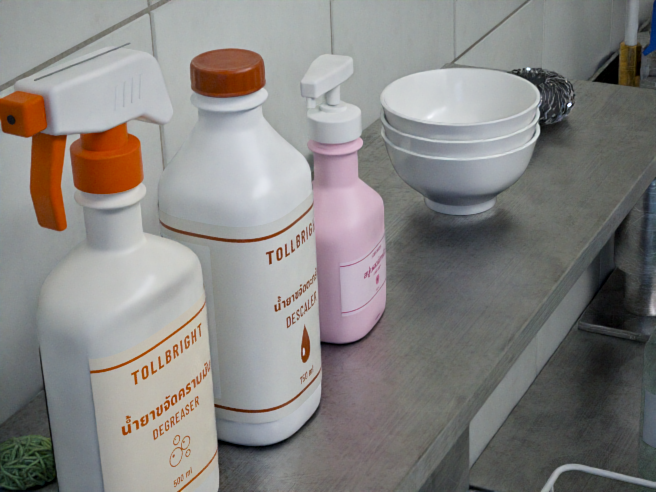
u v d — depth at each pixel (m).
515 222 1.129
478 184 1.107
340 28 1.240
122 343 0.730
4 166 0.880
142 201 1.017
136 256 0.739
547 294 1.030
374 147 1.266
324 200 0.952
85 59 0.704
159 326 0.748
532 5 1.646
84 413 0.741
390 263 1.078
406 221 1.138
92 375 0.730
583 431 1.768
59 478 0.774
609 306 2.004
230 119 0.814
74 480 0.764
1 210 0.884
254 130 0.822
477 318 1.003
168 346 0.758
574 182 1.189
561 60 1.768
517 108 1.158
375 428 0.891
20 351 0.924
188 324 0.769
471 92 1.182
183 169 0.825
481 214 1.144
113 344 0.727
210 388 0.805
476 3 1.499
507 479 1.689
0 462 0.855
